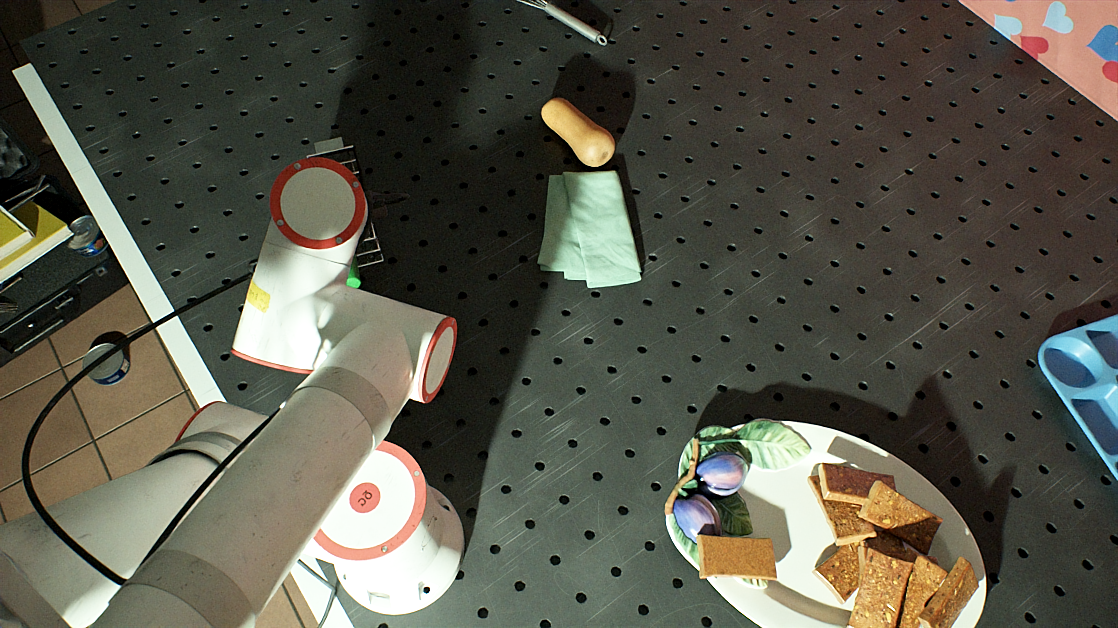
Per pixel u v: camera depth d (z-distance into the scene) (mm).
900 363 1105
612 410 1072
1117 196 1232
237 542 527
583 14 1399
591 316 1135
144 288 1154
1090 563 992
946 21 1395
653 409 1073
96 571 593
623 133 1282
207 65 1340
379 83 1325
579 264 1166
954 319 1136
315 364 745
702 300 1147
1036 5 1308
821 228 1203
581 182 1221
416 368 713
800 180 1243
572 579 974
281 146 1266
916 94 1321
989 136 1283
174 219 1203
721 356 1108
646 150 1267
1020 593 971
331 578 973
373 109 1301
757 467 1025
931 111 1305
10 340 1858
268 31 1375
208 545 519
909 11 1406
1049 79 1337
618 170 1249
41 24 2400
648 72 1340
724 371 1098
